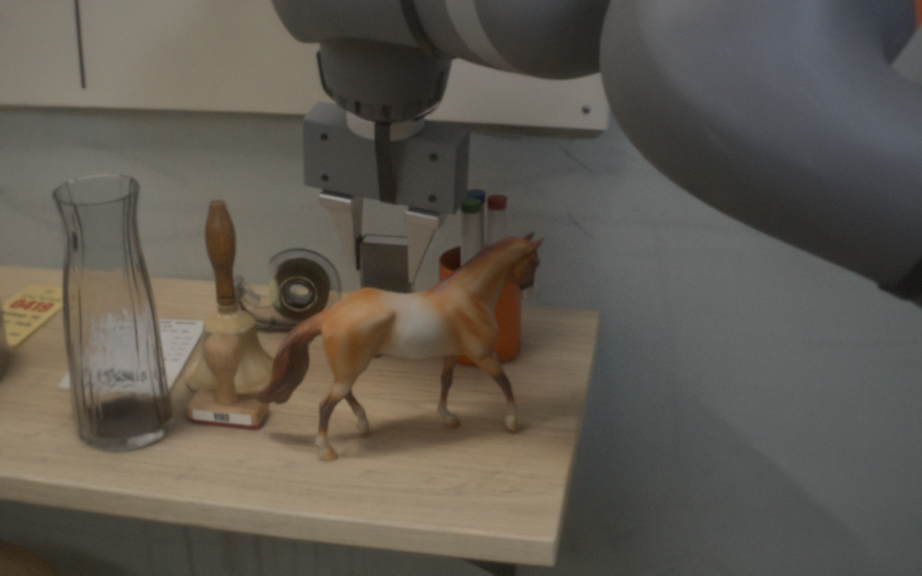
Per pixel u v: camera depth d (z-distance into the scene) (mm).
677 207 1203
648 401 1289
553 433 1050
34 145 1298
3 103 1263
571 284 1253
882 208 595
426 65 995
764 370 1253
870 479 1280
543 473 997
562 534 1370
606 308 1257
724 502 1320
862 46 602
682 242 1216
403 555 1419
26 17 1221
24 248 1349
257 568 1464
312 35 938
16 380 1127
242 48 1196
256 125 1245
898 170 586
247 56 1198
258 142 1252
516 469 1002
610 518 1352
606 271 1242
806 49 592
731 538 1336
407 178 1073
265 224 1286
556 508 953
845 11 600
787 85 591
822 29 595
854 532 1308
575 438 1045
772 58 592
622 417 1301
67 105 1252
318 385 1123
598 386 1292
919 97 597
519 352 1178
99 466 1002
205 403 1059
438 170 1060
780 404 1264
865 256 620
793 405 1262
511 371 1145
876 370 1231
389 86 995
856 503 1294
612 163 1197
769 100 592
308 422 1066
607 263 1238
